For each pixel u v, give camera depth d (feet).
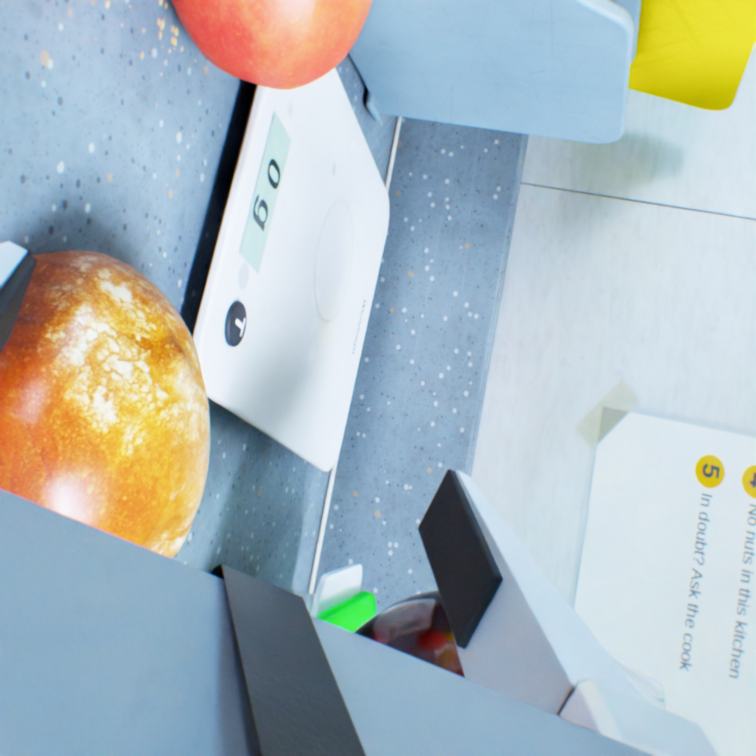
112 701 0.187
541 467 1.921
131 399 0.774
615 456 1.879
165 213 1.101
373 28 1.479
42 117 0.852
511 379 1.968
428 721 0.246
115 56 0.951
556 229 1.996
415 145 2.028
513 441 1.945
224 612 0.234
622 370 1.910
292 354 1.454
